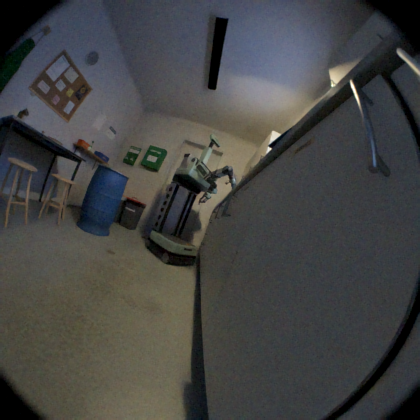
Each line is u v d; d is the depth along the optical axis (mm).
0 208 363
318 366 81
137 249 1630
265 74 1273
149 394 213
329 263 148
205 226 2882
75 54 505
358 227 120
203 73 1538
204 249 1786
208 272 940
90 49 628
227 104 2091
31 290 267
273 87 1433
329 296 125
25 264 335
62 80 637
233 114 2298
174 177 1877
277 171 434
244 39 847
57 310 309
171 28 774
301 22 387
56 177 873
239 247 537
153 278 1110
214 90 1781
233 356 236
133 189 2768
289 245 252
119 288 747
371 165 81
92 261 851
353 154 144
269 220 377
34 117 585
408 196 58
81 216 1286
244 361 196
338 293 115
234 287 424
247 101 1879
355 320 78
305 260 195
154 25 694
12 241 338
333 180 183
